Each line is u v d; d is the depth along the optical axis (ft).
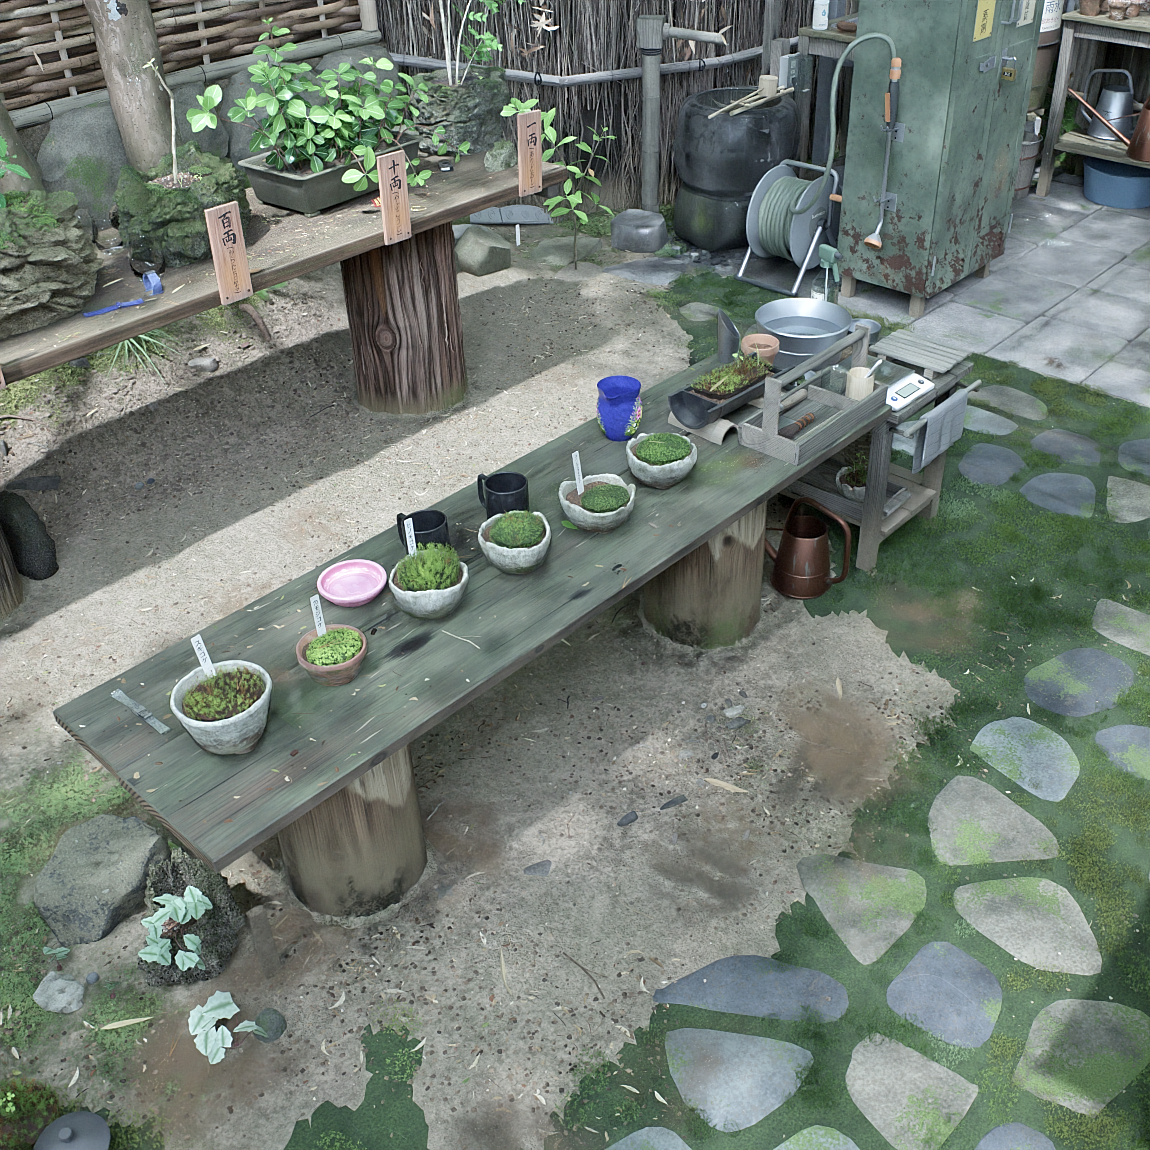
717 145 15.260
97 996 6.909
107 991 6.940
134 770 6.090
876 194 13.909
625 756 8.457
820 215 14.832
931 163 13.269
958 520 10.757
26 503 10.270
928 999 6.773
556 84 16.028
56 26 12.608
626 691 9.015
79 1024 6.771
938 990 6.819
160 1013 6.819
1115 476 11.320
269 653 6.841
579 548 7.618
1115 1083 6.299
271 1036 6.640
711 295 15.023
